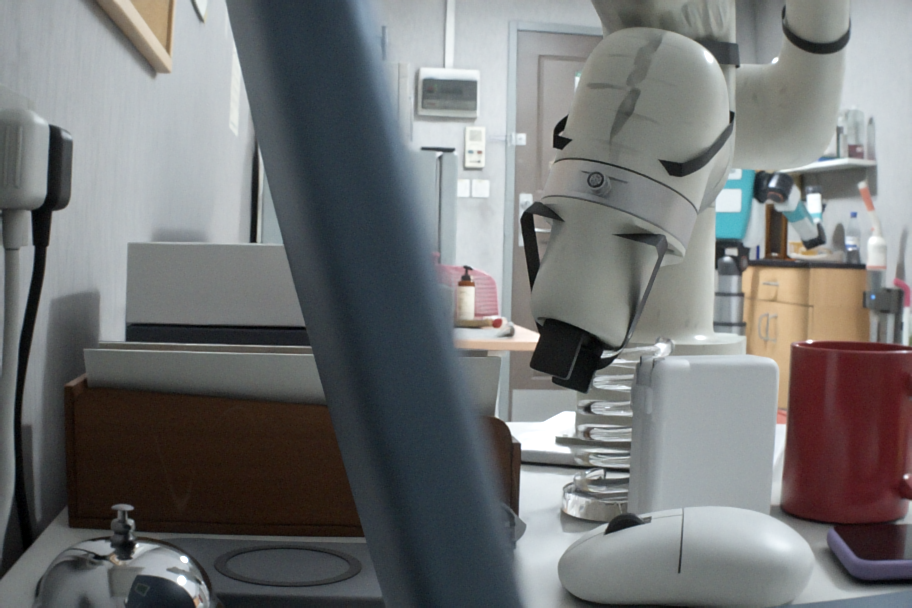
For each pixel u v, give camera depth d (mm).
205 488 551
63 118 717
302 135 50
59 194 462
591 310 520
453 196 3235
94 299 859
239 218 2700
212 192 1922
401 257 51
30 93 621
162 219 1267
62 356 741
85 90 785
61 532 533
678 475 534
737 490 547
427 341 51
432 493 51
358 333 51
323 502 560
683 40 540
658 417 530
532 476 734
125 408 544
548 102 5638
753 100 778
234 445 552
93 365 541
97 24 810
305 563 474
